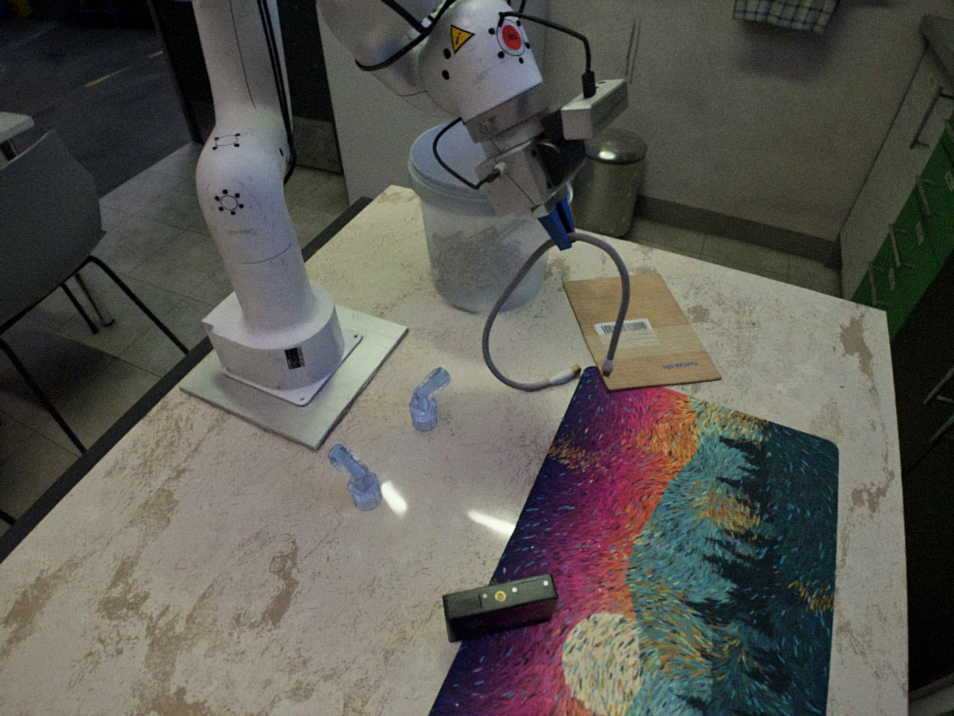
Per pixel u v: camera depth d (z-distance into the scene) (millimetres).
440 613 484
